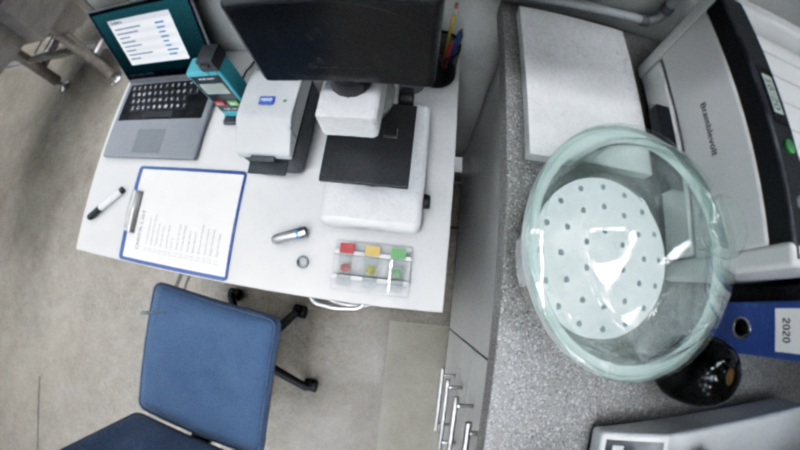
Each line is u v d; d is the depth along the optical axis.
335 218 0.553
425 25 0.209
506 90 0.468
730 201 0.289
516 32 0.495
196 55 0.610
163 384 0.762
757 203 0.249
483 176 0.804
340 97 0.311
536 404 0.371
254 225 0.603
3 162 1.432
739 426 0.285
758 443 0.277
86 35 1.662
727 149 0.293
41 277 1.265
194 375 0.782
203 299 0.837
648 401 0.367
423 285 0.582
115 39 0.548
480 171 0.851
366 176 0.458
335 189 0.562
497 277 0.432
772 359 0.371
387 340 1.251
